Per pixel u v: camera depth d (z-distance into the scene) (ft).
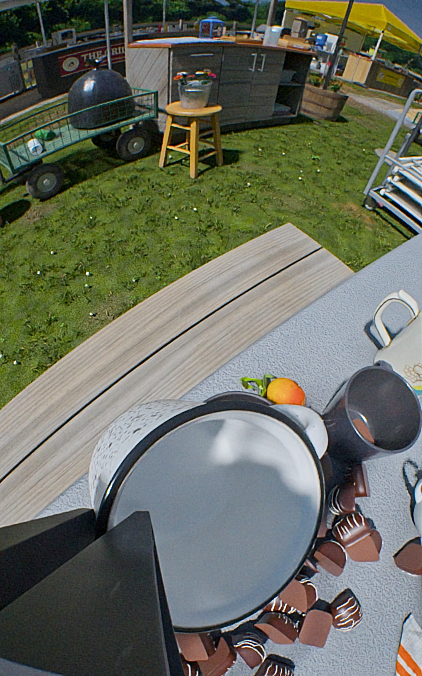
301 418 0.489
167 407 0.398
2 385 3.539
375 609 0.980
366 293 1.375
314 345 1.249
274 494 0.483
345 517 0.990
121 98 3.575
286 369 1.203
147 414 0.398
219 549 0.515
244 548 0.489
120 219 4.529
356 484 1.012
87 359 2.160
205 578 0.451
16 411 2.001
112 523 0.300
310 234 4.801
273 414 0.347
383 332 1.122
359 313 1.330
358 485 1.007
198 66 3.458
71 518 0.296
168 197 4.794
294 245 2.689
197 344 2.270
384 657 0.926
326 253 2.707
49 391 2.066
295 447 0.392
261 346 1.221
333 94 5.888
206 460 0.585
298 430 0.368
